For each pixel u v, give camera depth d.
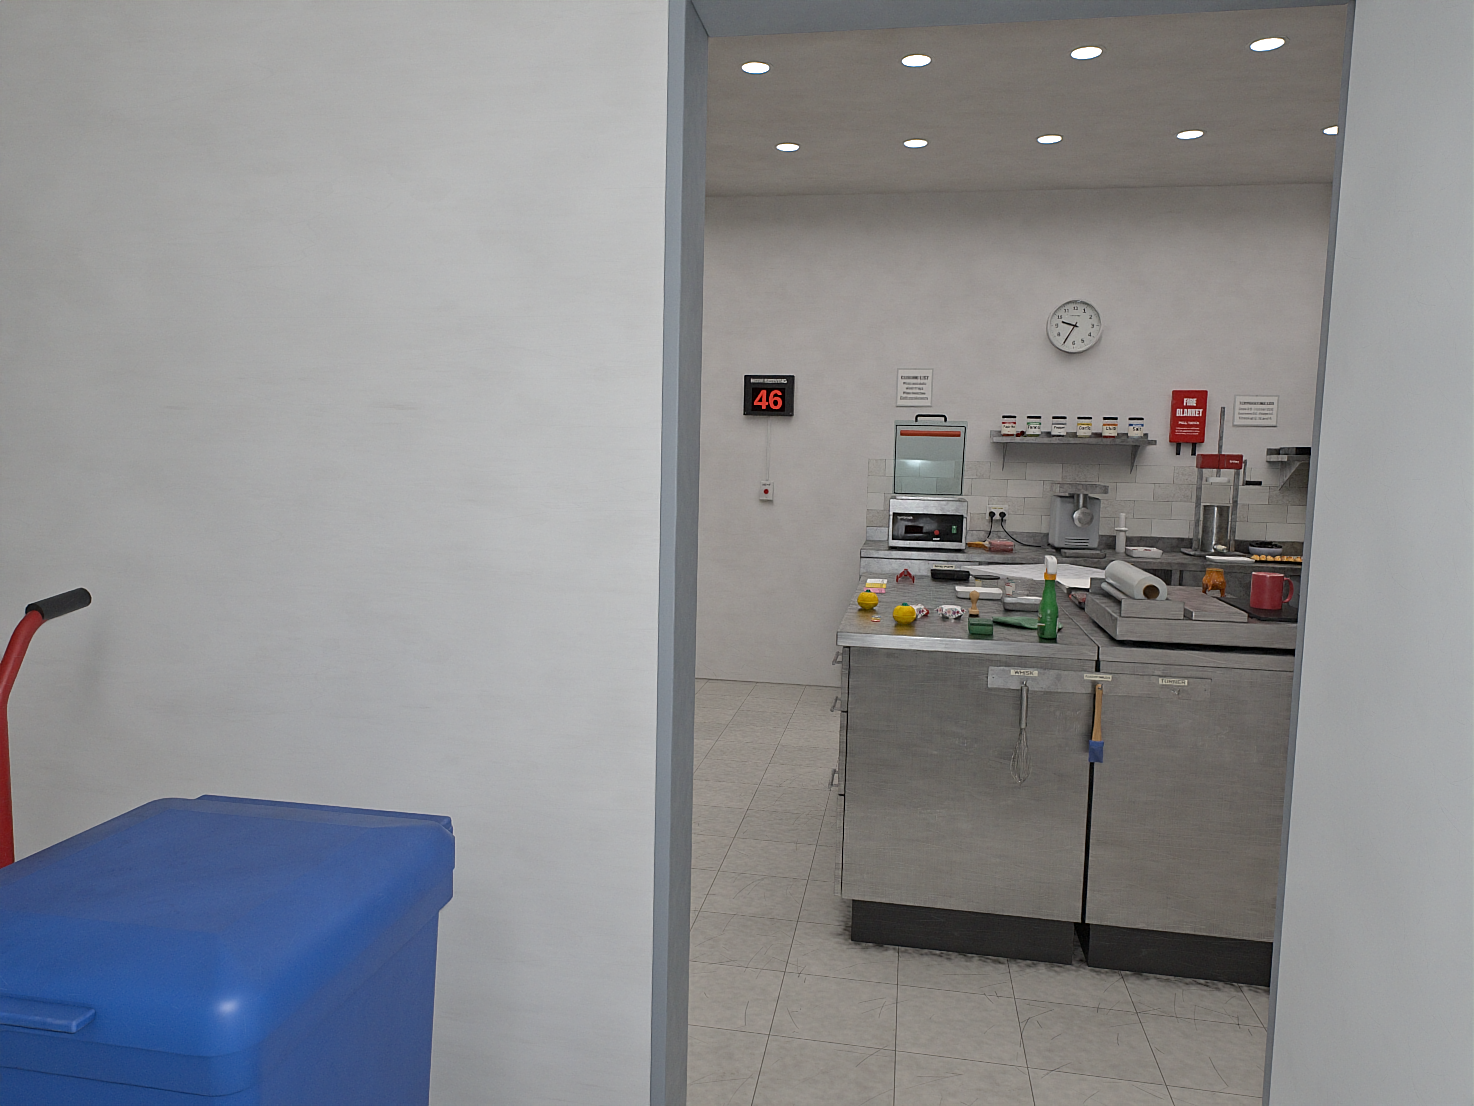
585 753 1.520
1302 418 5.475
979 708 2.748
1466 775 0.965
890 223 5.763
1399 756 1.082
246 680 1.610
